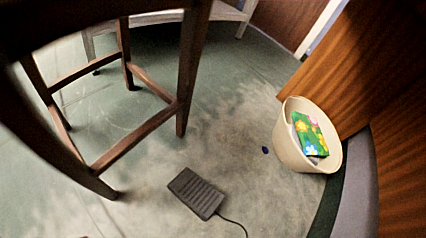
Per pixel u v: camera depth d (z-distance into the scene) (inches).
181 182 14.81
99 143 15.70
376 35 11.56
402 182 5.91
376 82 14.34
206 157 18.82
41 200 9.27
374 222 7.49
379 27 10.67
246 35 50.20
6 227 5.57
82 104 17.72
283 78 37.98
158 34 33.86
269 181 18.99
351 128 20.54
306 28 45.80
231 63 33.95
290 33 51.68
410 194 4.63
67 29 2.89
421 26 6.03
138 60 26.11
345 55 16.92
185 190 14.16
